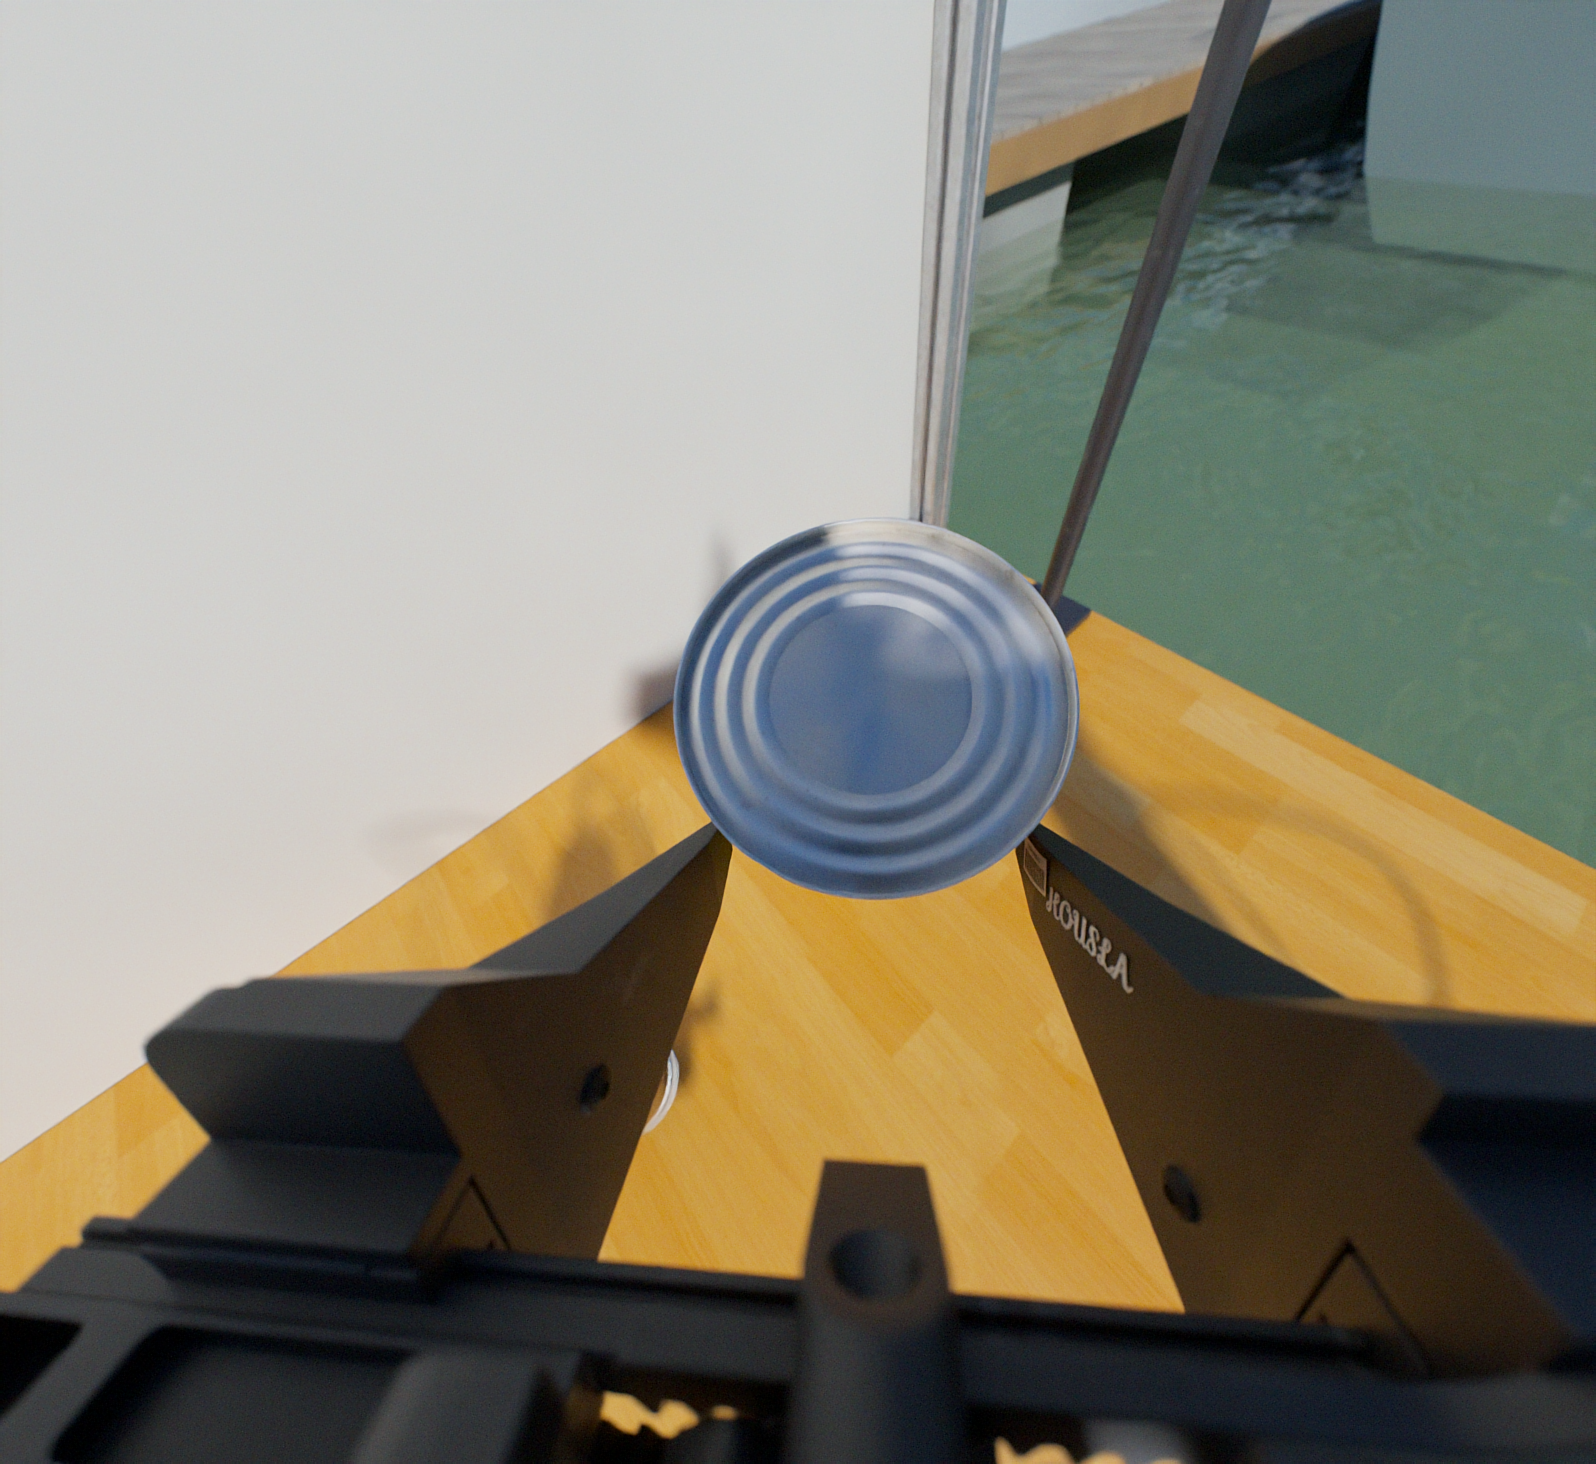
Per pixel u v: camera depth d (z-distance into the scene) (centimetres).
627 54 24.1
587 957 7.5
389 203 22.1
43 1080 32.9
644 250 28.8
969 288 41.3
